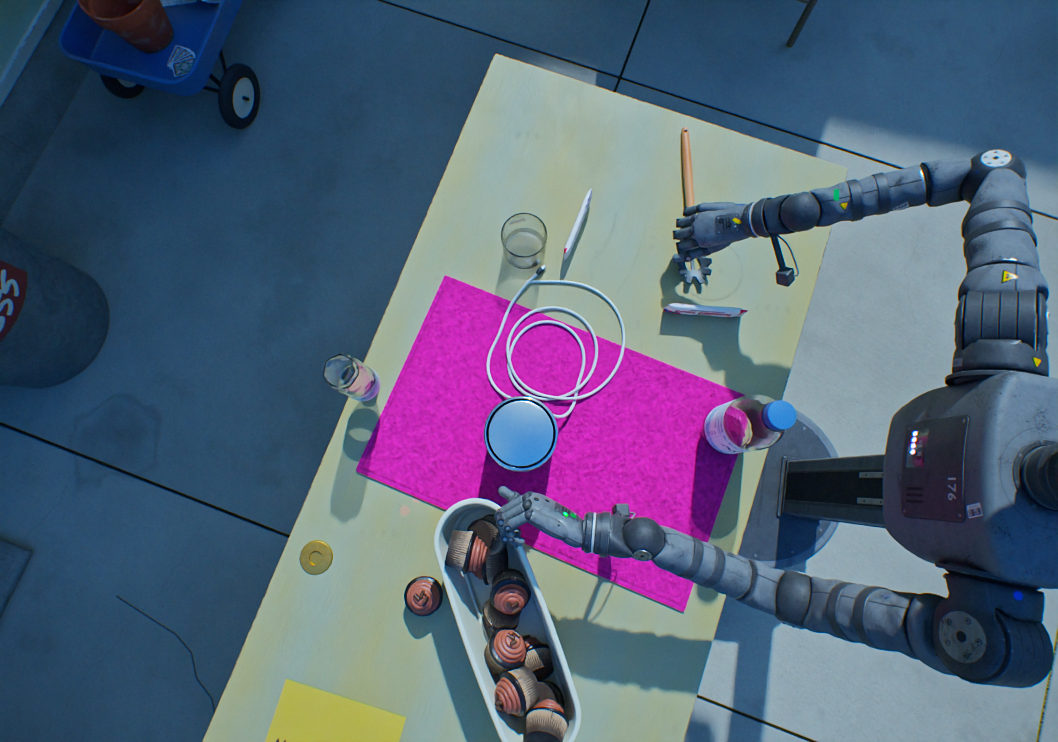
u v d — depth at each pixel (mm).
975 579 704
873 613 811
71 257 2025
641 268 1225
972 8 2204
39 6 1928
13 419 1922
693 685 1077
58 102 2090
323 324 1981
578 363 1183
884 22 2193
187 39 1904
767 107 2129
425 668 1083
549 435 1013
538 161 1269
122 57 1892
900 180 942
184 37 1906
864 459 1280
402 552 1121
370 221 2049
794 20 2195
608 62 2162
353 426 1165
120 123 2118
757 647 1793
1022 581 672
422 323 1203
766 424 915
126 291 2002
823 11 2202
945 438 768
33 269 1675
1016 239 813
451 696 1074
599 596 1106
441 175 2080
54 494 1878
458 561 965
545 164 1268
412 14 2200
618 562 1113
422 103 2132
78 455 1905
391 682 1079
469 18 2197
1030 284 766
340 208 2057
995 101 2133
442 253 1231
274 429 1916
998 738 1747
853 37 2181
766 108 2128
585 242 1235
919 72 2155
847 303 1993
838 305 1992
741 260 1228
